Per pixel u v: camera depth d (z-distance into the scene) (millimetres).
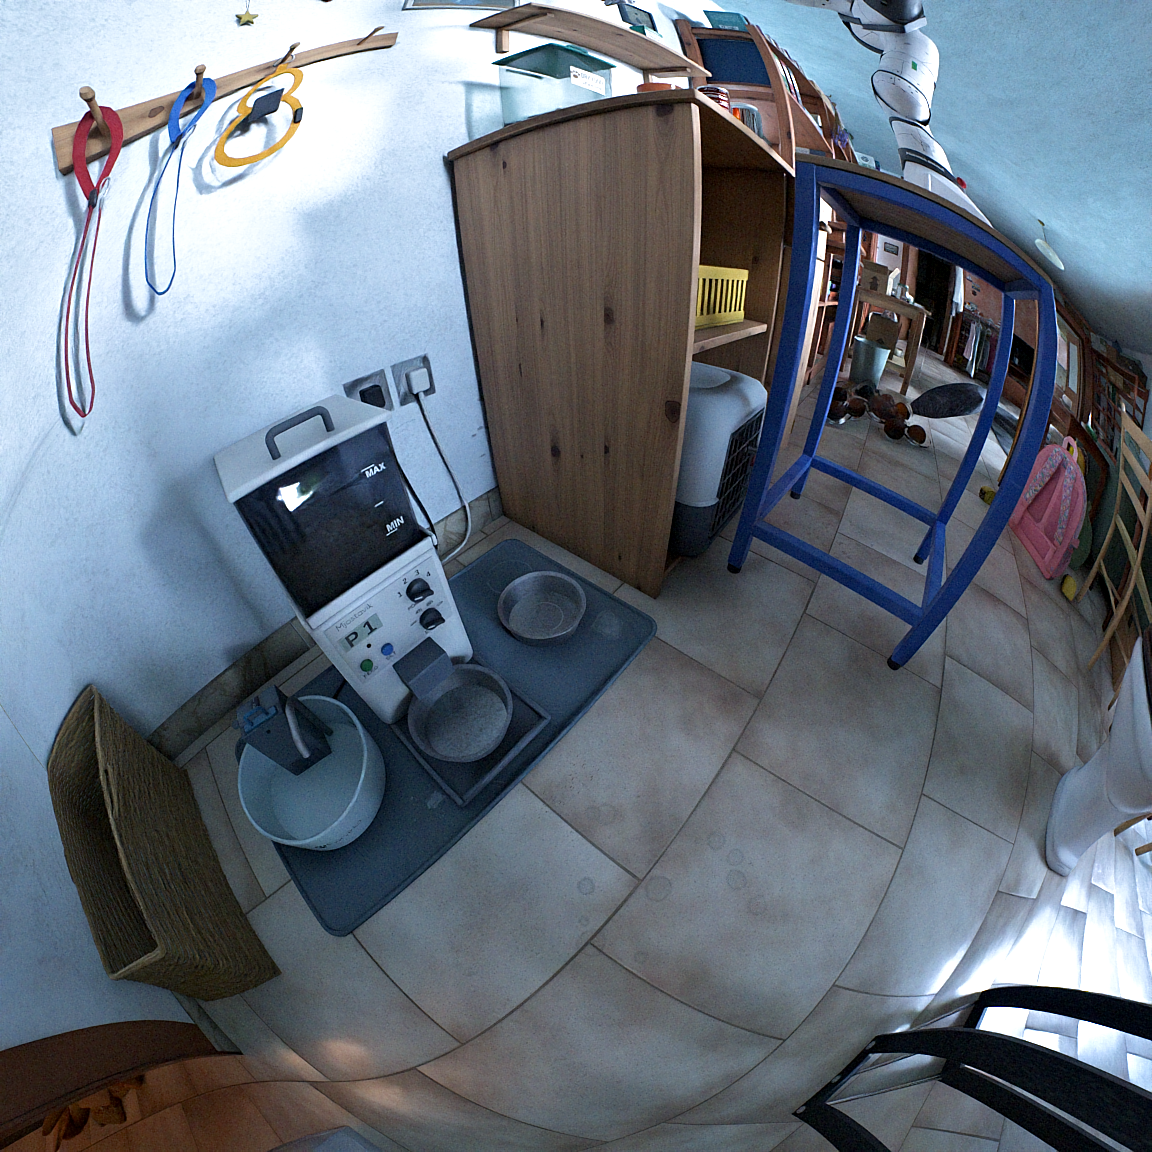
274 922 311
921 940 218
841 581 586
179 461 374
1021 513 774
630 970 312
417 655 506
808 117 553
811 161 259
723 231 558
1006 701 459
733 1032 218
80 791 199
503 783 495
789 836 410
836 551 806
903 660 543
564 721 562
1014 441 379
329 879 378
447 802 474
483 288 565
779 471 1067
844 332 638
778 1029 200
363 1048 178
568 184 363
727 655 633
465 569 806
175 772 413
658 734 543
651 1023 252
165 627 426
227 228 257
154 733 426
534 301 520
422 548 458
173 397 329
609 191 343
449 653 583
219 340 347
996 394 431
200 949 136
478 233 496
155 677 424
